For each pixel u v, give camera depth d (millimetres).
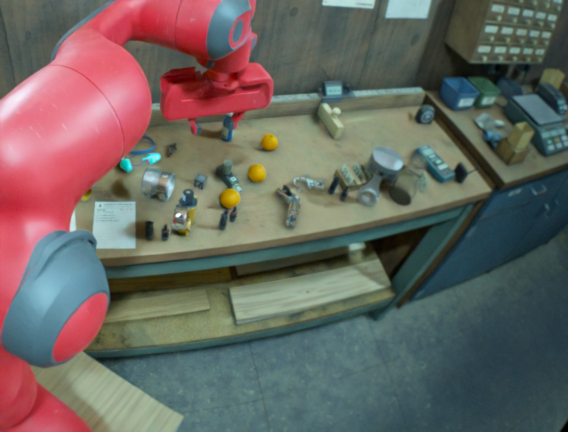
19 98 309
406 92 1257
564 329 1028
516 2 910
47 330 259
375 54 1233
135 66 362
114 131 327
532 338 1093
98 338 1356
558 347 975
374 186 920
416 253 1220
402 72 1282
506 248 1278
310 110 1279
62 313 264
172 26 504
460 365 1159
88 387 793
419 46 1212
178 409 1302
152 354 1504
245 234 935
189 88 644
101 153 320
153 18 517
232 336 1332
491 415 909
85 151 307
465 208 971
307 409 1216
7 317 264
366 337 1408
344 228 919
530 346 1067
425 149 1059
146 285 1507
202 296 1446
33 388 396
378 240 1696
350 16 1145
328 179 1050
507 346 1128
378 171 861
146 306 1433
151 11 516
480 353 1163
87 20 471
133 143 361
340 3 1117
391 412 1107
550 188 1018
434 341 1296
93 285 287
